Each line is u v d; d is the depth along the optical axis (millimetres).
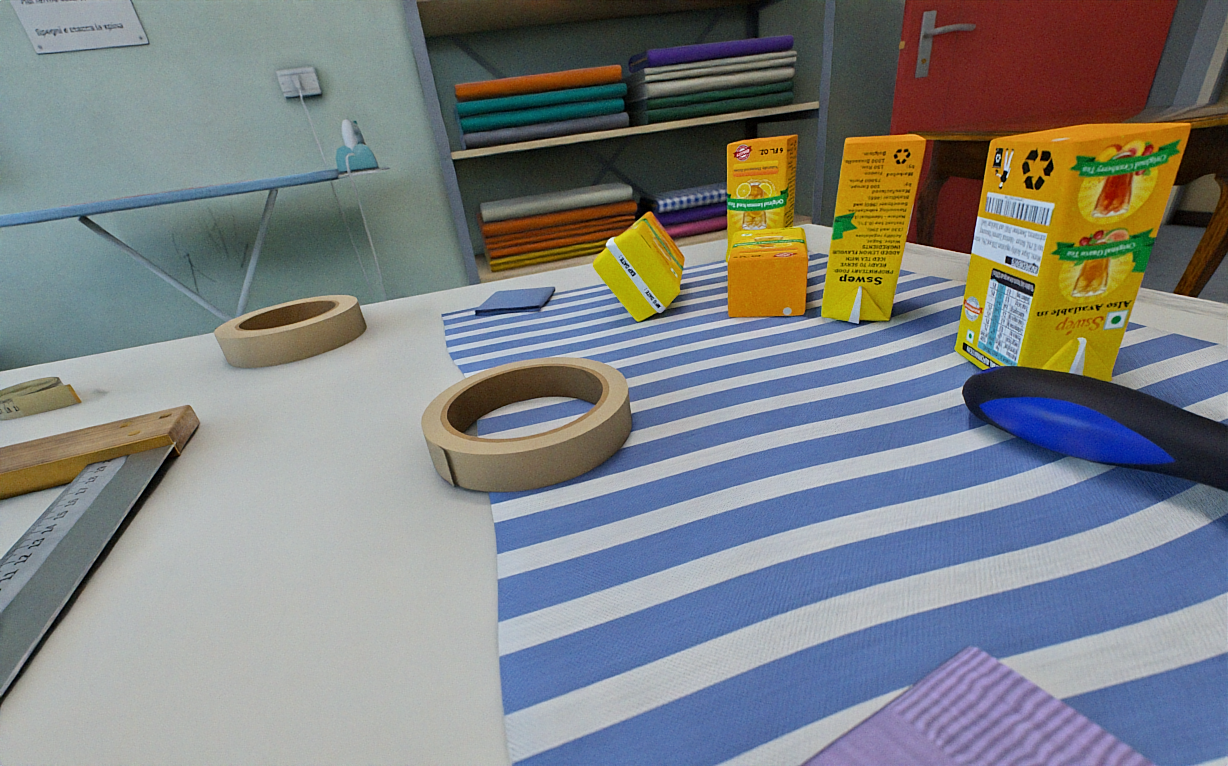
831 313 341
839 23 2153
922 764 111
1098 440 178
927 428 226
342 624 170
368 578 188
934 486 193
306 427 305
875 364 285
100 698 156
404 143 1946
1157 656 128
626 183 2207
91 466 277
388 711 141
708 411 262
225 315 1764
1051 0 1717
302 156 1884
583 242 1851
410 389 336
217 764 134
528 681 142
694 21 2017
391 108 1890
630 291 383
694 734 125
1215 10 2684
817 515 187
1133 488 179
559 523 199
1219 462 157
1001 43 1757
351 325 445
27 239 1787
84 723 149
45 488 277
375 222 2031
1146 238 206
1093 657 130
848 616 149
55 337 1926
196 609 184
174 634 175
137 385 411
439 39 1841
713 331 359
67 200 1770
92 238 1830
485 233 1747
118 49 1647
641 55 1695
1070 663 129
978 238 253
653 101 1713
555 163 2105
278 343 406
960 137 1434
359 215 2008
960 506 182
